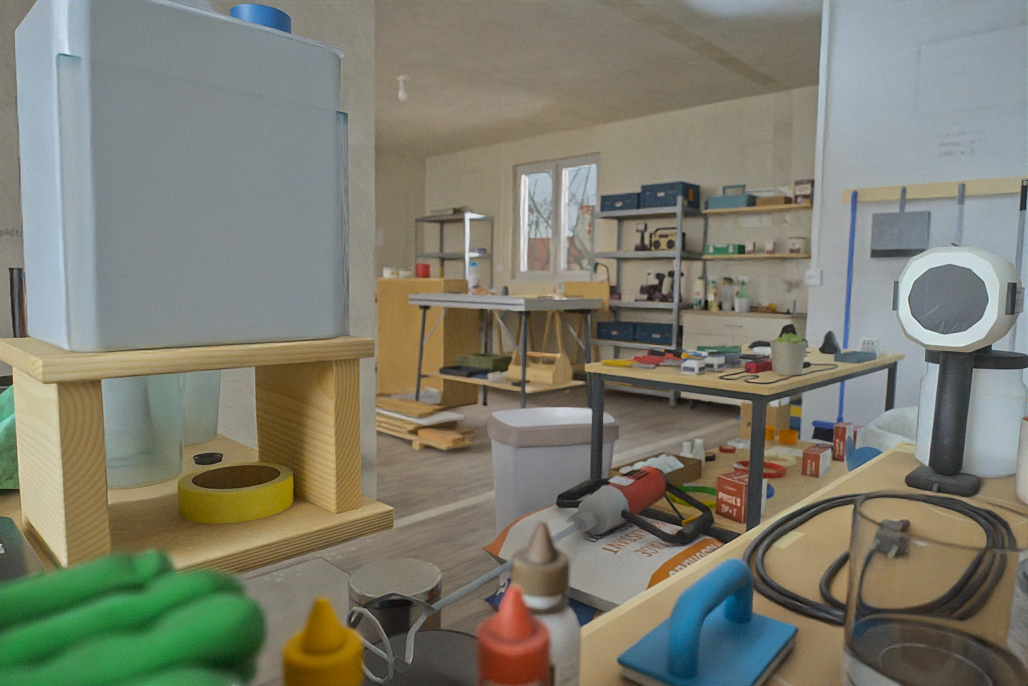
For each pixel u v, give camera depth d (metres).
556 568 0.277
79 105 0.462
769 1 3.492
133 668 0.132
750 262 5.210
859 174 3.378
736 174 5.417
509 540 1.500
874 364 2.018
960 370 0.664
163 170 0.504
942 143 3.115
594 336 6.528
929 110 3.143
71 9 0.455
